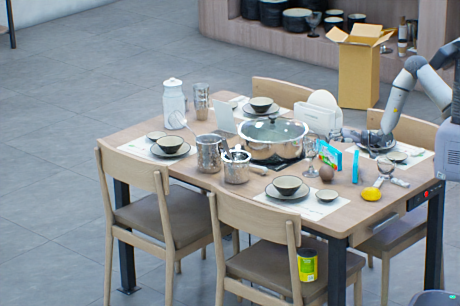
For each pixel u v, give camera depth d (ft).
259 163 14.016
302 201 12.955
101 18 28.839
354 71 21.898
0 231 17.597
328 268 12.728
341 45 21.784
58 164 20.022
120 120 21.986
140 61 25.434
